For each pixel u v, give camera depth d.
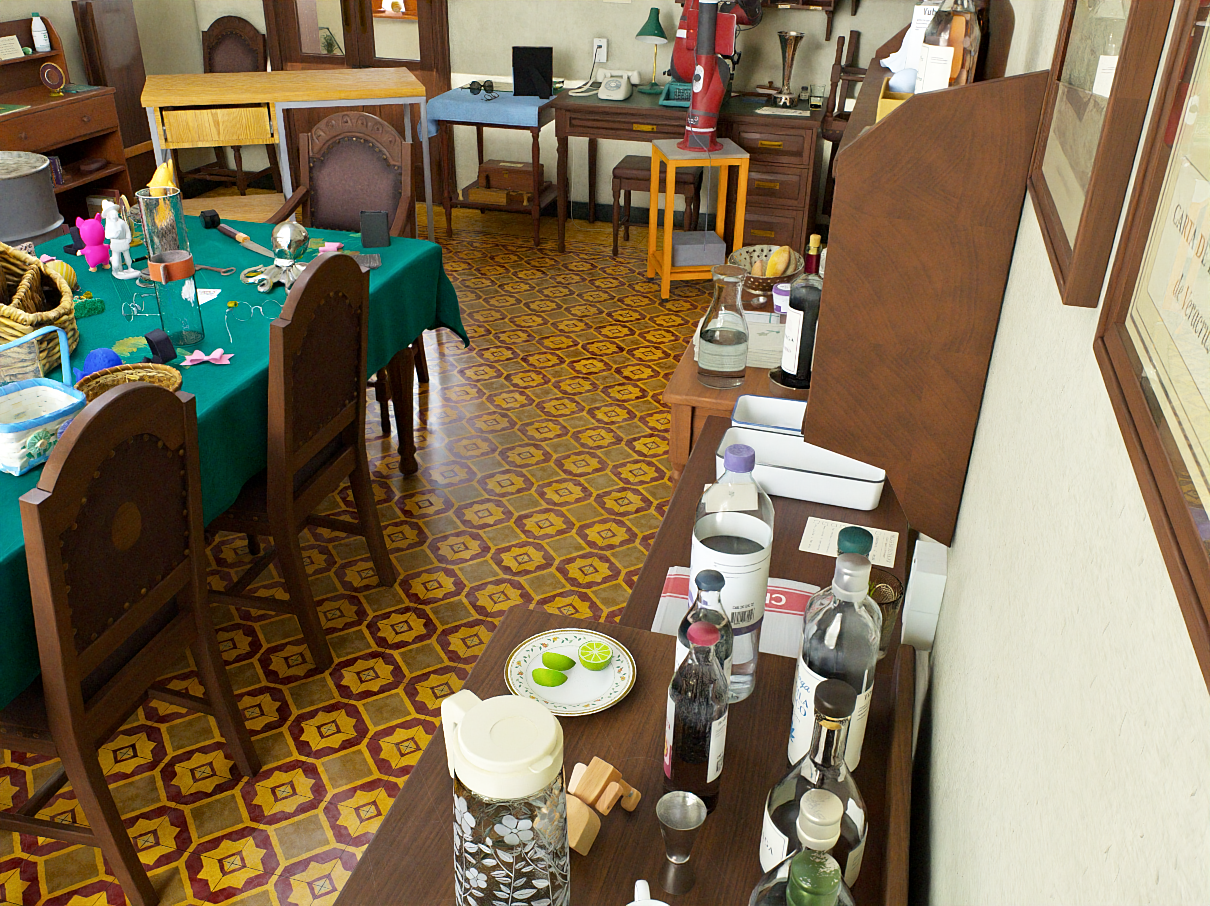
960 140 1.031
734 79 5.500
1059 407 0.705
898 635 1.512
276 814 2.203
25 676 1.761
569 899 0.981
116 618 1.846
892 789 1.070
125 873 1.941
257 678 2.573
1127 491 0.504
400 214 3.651
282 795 2.248
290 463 2.361
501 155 6.027
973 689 0.904
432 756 1.178
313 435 2.470
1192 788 0.363
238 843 2.135
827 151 5.543
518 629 1.379
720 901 1.018
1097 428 0.586
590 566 3.017
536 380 4.121
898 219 1.081
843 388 1.181
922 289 1.107
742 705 1.260
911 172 1.056
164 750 2.357
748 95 5.314
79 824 2.171
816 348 1.168
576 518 3.241
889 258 1.101
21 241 3.933
